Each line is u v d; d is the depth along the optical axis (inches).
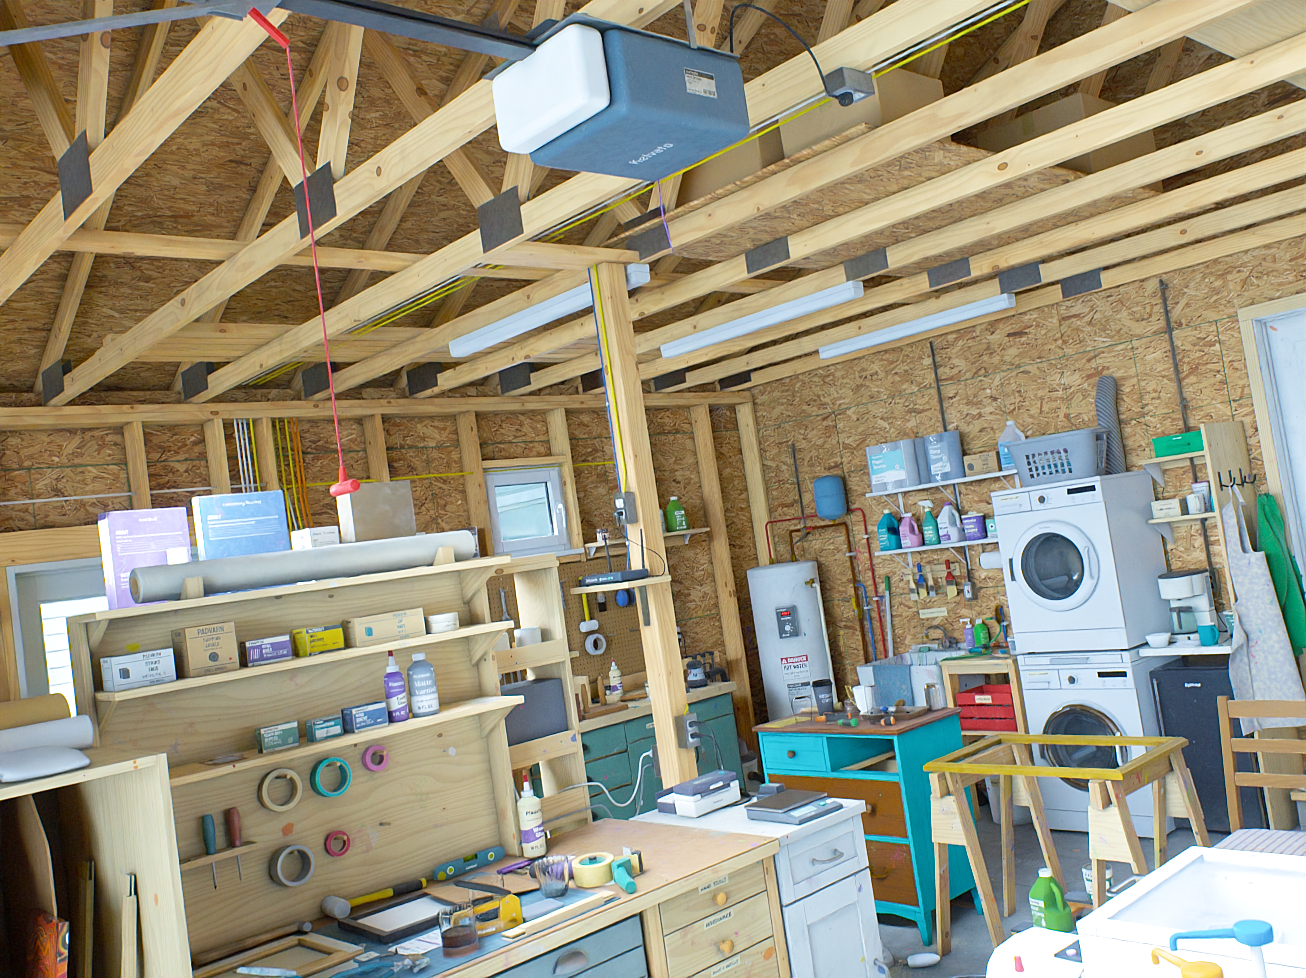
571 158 83.44
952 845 188.23
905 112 144.09
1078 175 160.29
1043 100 250.01
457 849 128.77
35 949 88.64
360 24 70.58
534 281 245.78
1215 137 148.26
